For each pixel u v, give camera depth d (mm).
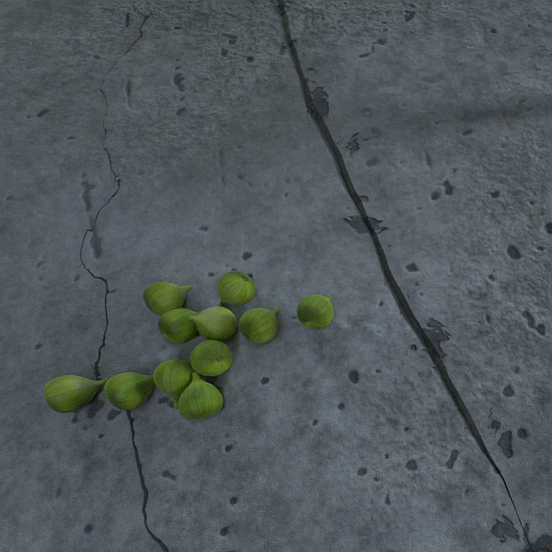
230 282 510
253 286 535
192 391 461
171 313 497
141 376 487
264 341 507
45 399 465
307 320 503
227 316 507
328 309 507
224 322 501
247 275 537
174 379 470
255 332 493
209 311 498
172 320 492
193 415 457
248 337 501
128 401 469
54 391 462
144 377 489
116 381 466
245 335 500
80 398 477
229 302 524
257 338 499
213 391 473
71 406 473
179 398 490
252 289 531
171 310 502
